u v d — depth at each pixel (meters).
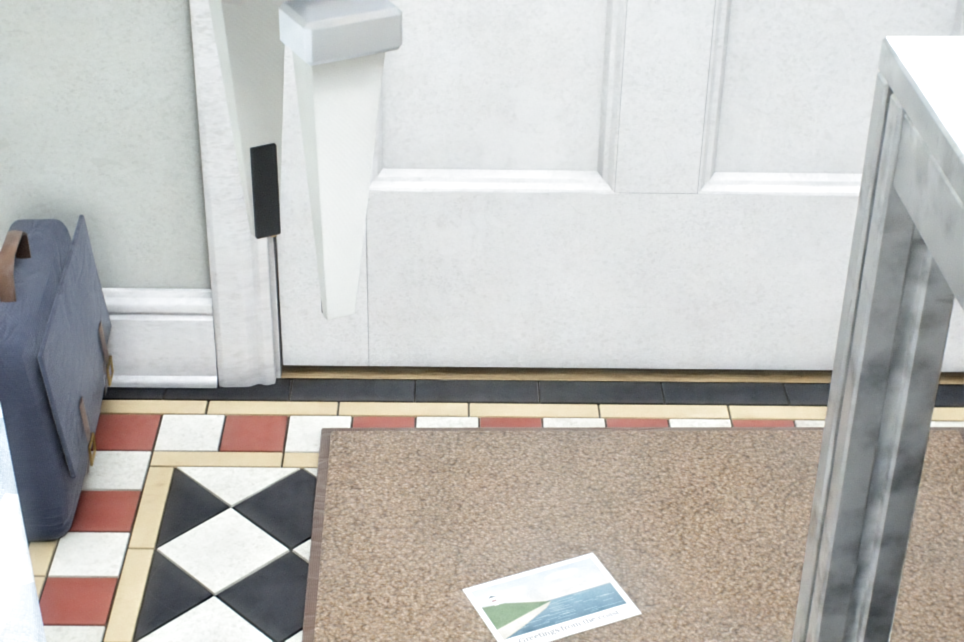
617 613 1.706
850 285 0.802
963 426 2.017
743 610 1.715
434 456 1.932
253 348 2.042
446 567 1.765
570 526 1.826
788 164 1.954
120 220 1.967
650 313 2.038
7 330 1.710
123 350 2.039
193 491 1.885
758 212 1.968
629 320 2.043
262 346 2.040
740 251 1.995
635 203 1.961
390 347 2.061
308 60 0.444
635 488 1.886
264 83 0.525
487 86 1.900
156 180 1.940
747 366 2.079
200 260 1.995
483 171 1.953
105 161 1.927
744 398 2.060
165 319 2.018
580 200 1.958
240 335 2.026
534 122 1.923
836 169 1.957
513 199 1.957
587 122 1.924
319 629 1.680
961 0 1.847
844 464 0.820
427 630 1.681
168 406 2.026
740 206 1.964
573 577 1.753
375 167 1.942
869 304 0.773
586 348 2.064
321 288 0.502
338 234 0.489
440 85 1.899
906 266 0.763
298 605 1.725
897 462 0.820
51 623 1.695
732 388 2.079
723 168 1.956
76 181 1.940
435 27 1.863
